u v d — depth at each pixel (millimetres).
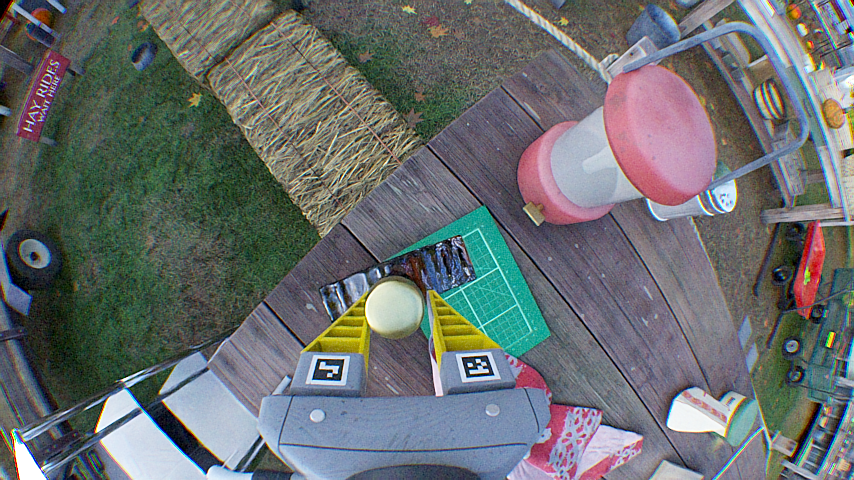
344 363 126
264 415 93
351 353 133
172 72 1040
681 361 368
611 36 1295
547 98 339
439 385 306
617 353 352
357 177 824
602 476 379
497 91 333
